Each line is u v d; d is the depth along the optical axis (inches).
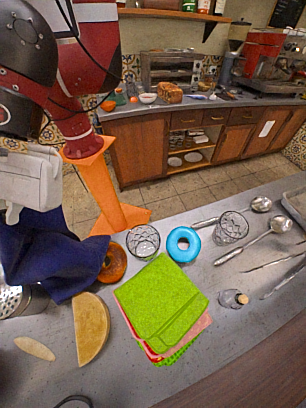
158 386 8.27
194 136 65.53
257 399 5.56
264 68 49.60
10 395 7.48
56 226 10.17
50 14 11.58
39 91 6.61
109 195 35.58
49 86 7.04
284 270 13.16
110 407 7.53
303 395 4.82
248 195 19.50
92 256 11.37
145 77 45.02
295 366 6.28
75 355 9.18
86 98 49.33
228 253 13.97
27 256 9.32
